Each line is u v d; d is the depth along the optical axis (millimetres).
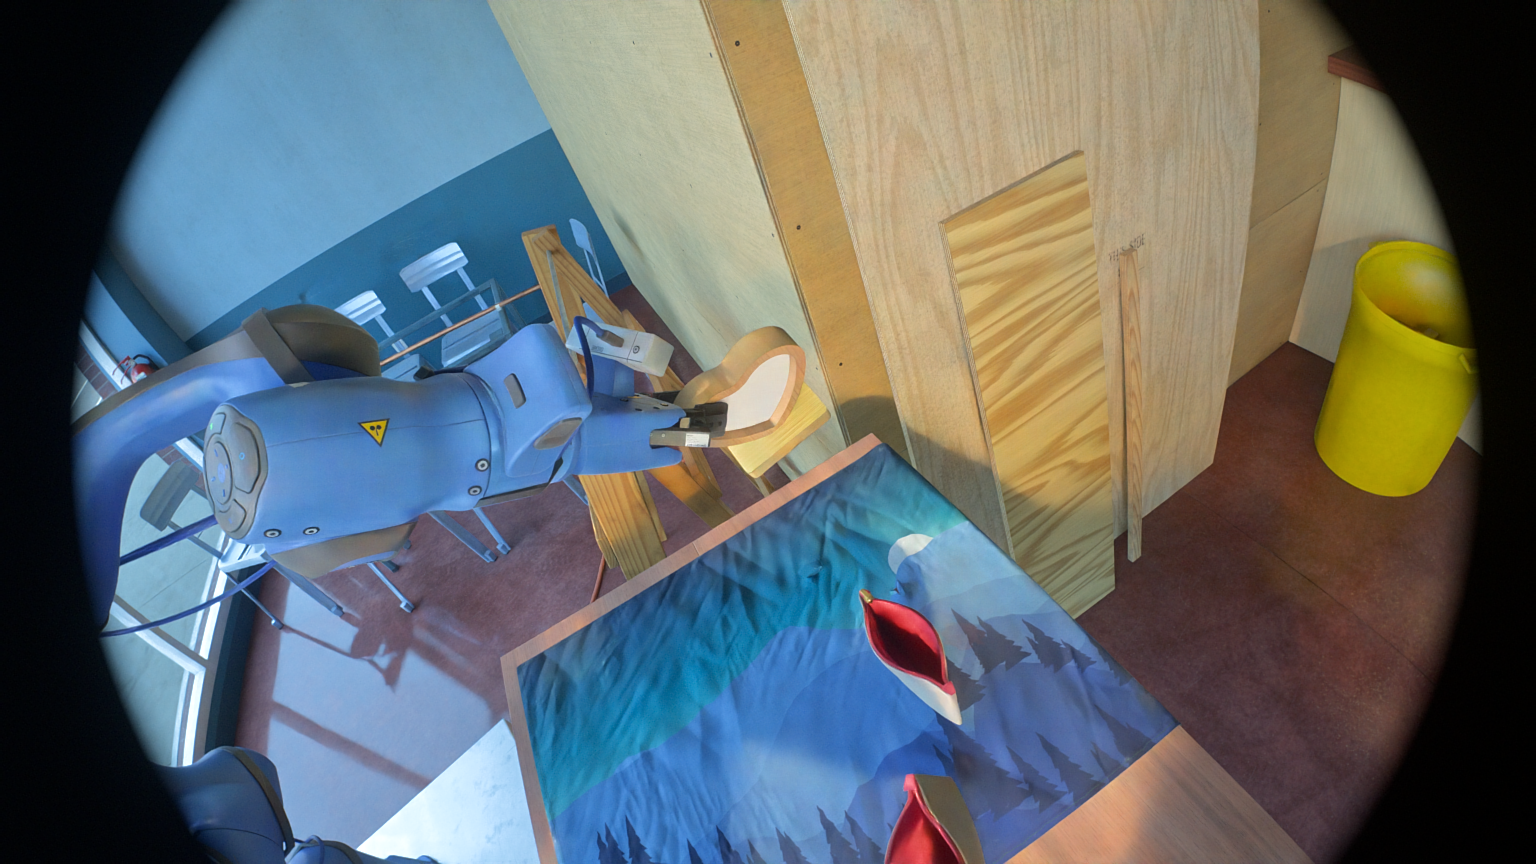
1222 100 1100
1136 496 1569
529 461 368
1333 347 1920
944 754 574
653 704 703
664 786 631
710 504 1222
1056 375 1202
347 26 2614
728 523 866
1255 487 1751
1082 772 524
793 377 591
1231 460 1841
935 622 671
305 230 3017
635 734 683
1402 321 1557
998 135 930
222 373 345
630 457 438
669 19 851
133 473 357
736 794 604
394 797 1881
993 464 1255
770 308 1244
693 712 682
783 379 601
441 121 3054
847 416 1254
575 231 2761
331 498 284
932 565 722
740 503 2358
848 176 861
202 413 360
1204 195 1212
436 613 2433
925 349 1088
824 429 1396
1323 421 1694
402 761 1974
